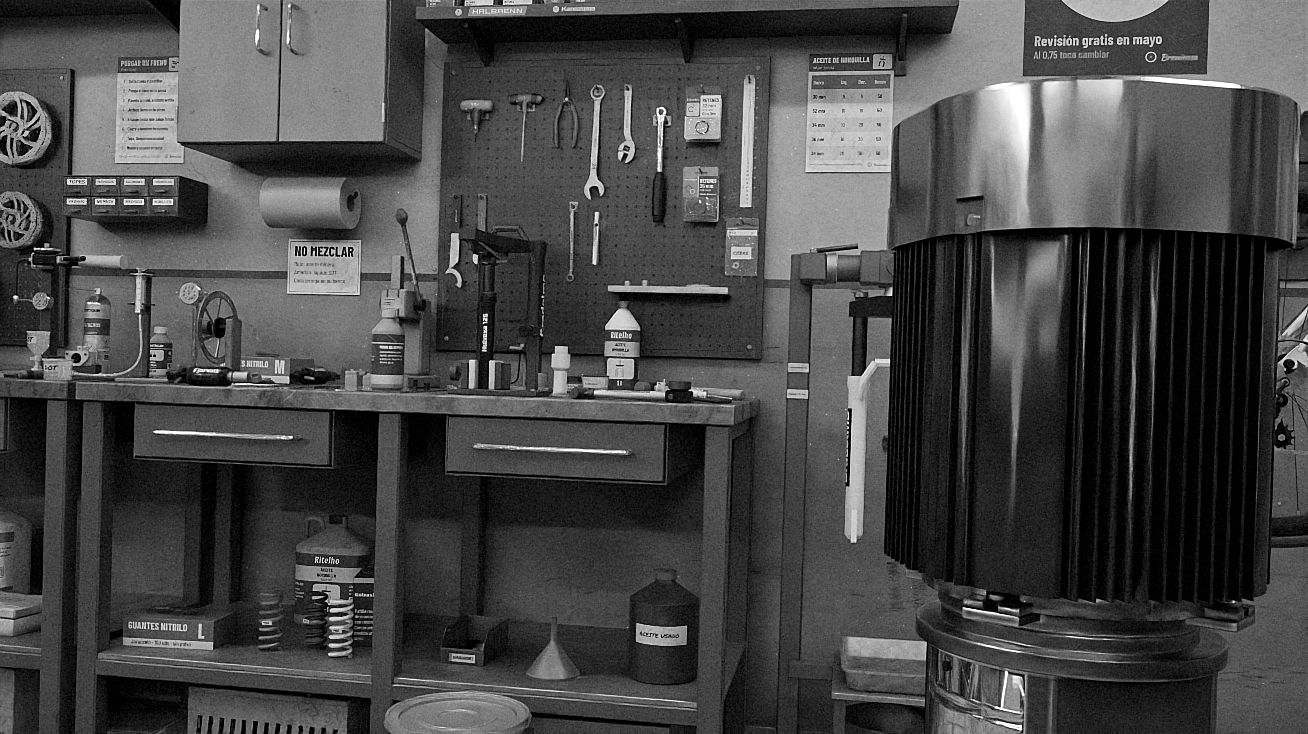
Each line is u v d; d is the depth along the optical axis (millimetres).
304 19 2806
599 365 2937
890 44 2805
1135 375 801
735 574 2803
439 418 3013
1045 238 814
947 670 915
